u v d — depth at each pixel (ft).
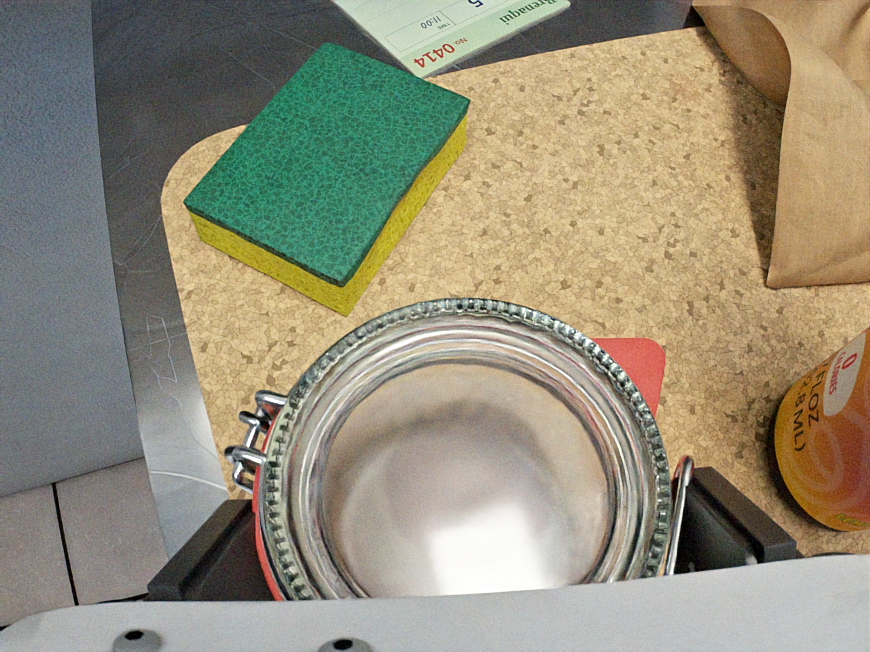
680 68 0.869
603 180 0.783
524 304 0.714
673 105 0.839
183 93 0.832
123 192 0.768
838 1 0.771
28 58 1.404
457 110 0.718
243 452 0.384
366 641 0.175
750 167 0.804
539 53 0.879
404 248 0.736
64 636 0.181
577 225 0.756
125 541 3.813
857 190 0.668
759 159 0.810
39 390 2.837
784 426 0.613
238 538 0.368
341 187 0.672
